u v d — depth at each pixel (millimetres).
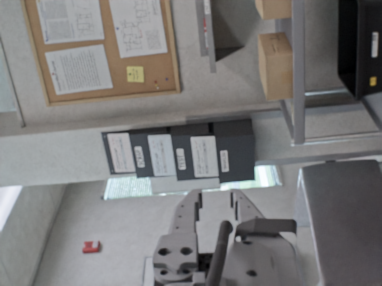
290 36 1872
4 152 2473
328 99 2418
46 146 2456
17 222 3815
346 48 2076
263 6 1746
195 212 277
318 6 2203
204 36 2270
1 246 3481
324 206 2588
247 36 2274
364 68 1834
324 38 2278
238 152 2294
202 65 2345
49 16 2208
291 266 223
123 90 2396
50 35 2253
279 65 1837
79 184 5189
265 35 1998
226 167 2334
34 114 2467
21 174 2539
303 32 1674
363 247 2431
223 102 2441
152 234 4392
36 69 2347
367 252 2414
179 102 2440
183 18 2231
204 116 2389
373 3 1725
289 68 1843
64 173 2537
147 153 2415
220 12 2218
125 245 4298
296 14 1643
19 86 2390
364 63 1824
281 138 2440
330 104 2368
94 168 2522
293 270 221
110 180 5179
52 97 2412
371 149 2474
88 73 2349
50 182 2564
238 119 2385
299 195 2920
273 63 1832
